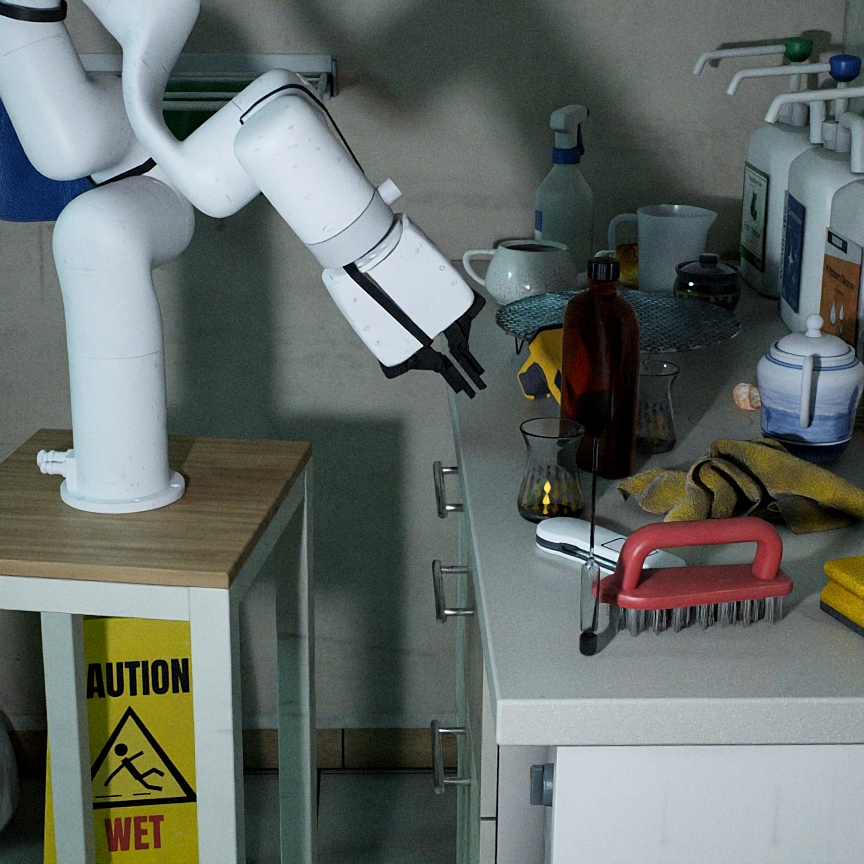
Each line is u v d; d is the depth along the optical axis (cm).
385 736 292.9
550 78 261.3
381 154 264.1
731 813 129.9
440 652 289.5
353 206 141.3
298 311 271.2
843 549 154.9
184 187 145.6
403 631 288.2
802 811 130.0
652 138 264.4
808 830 130.5
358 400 275.8
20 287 268.9
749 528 137.4
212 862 167.7
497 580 147.6
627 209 267.6
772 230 241.9
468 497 167.3
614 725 127.2
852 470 175.2
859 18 251.1
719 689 128.3
